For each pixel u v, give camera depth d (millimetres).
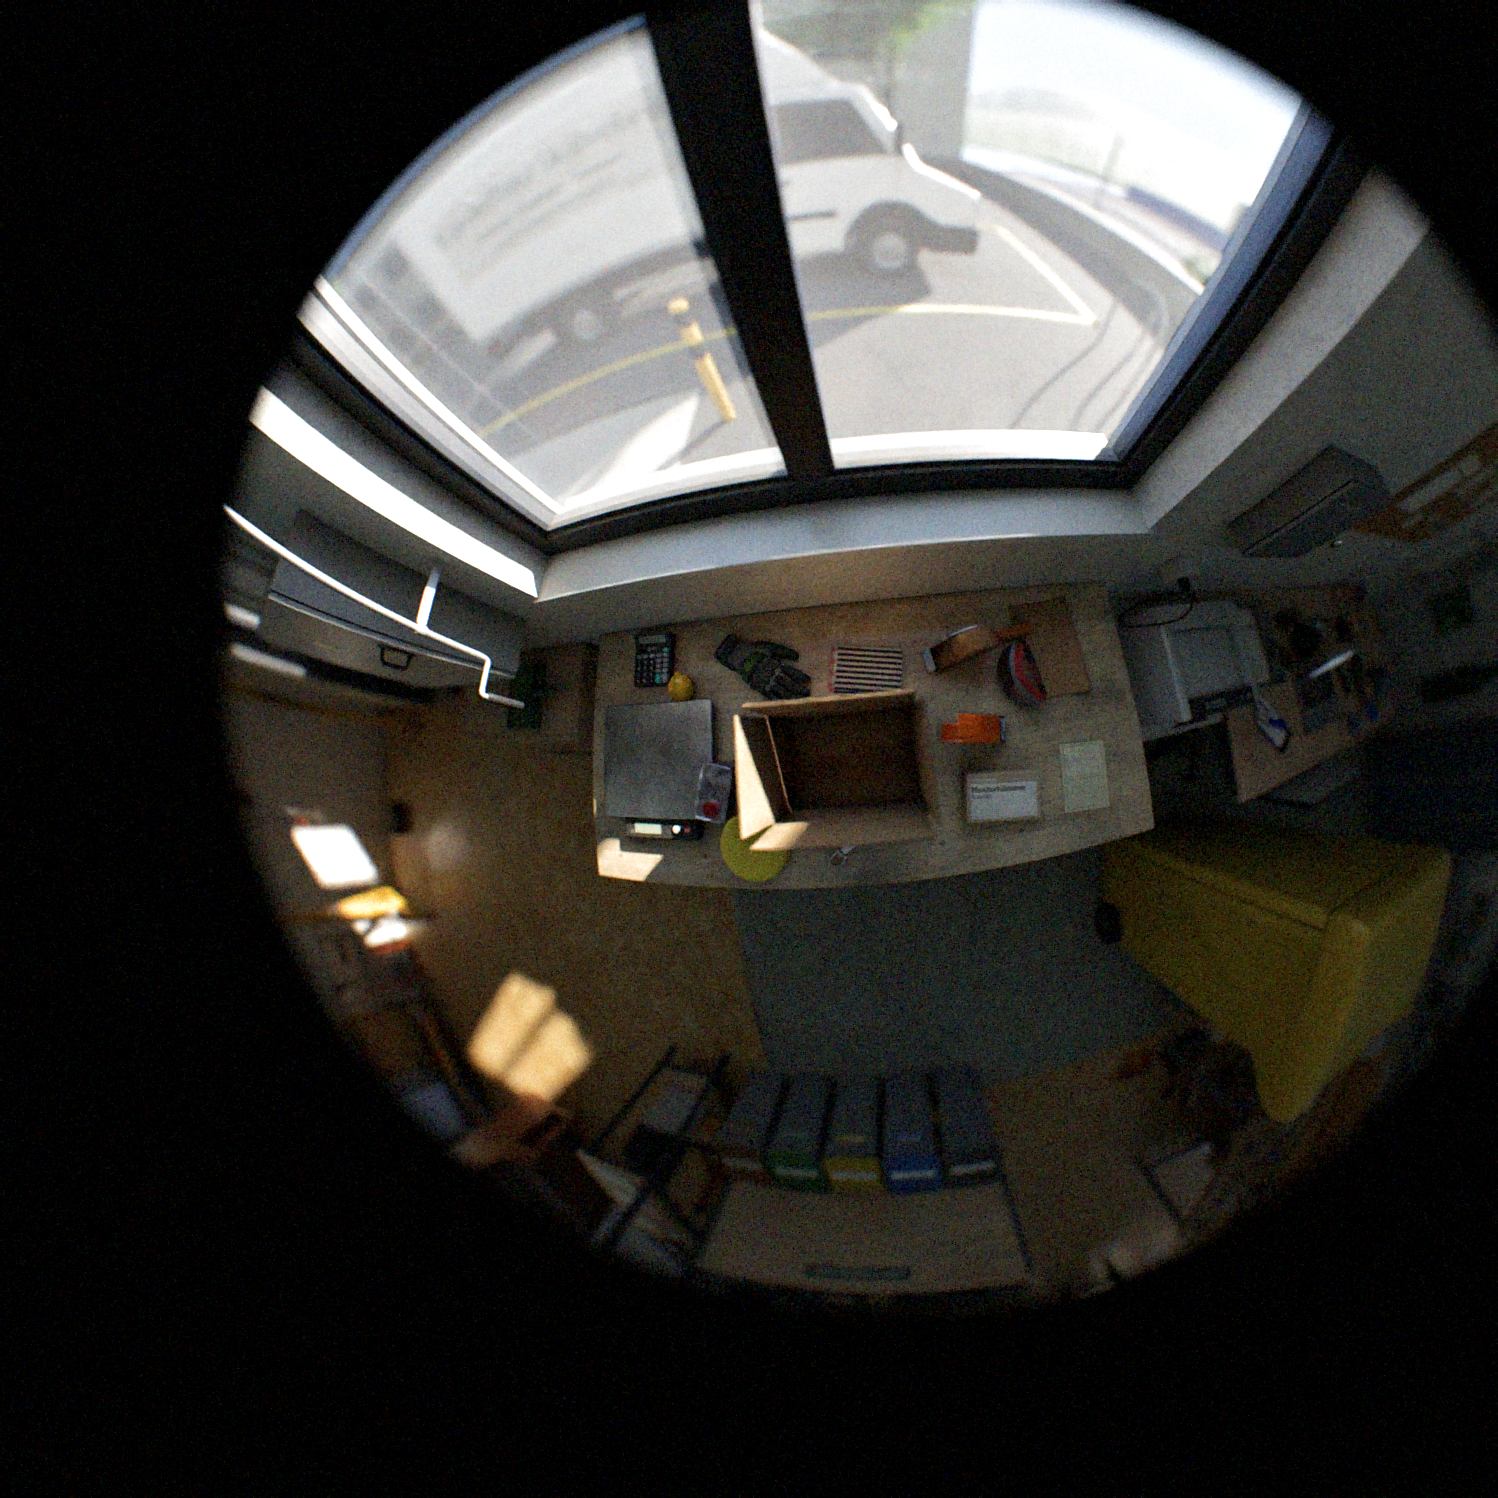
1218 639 859
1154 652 866
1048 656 834
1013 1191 715
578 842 1465
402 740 1541
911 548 629
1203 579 944
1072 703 803
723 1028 1204
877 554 660
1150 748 1616
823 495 625
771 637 851
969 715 678
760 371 369
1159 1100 919
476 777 1522
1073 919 1388
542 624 729
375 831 1130
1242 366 317
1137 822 719
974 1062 1160
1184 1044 1056
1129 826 717
